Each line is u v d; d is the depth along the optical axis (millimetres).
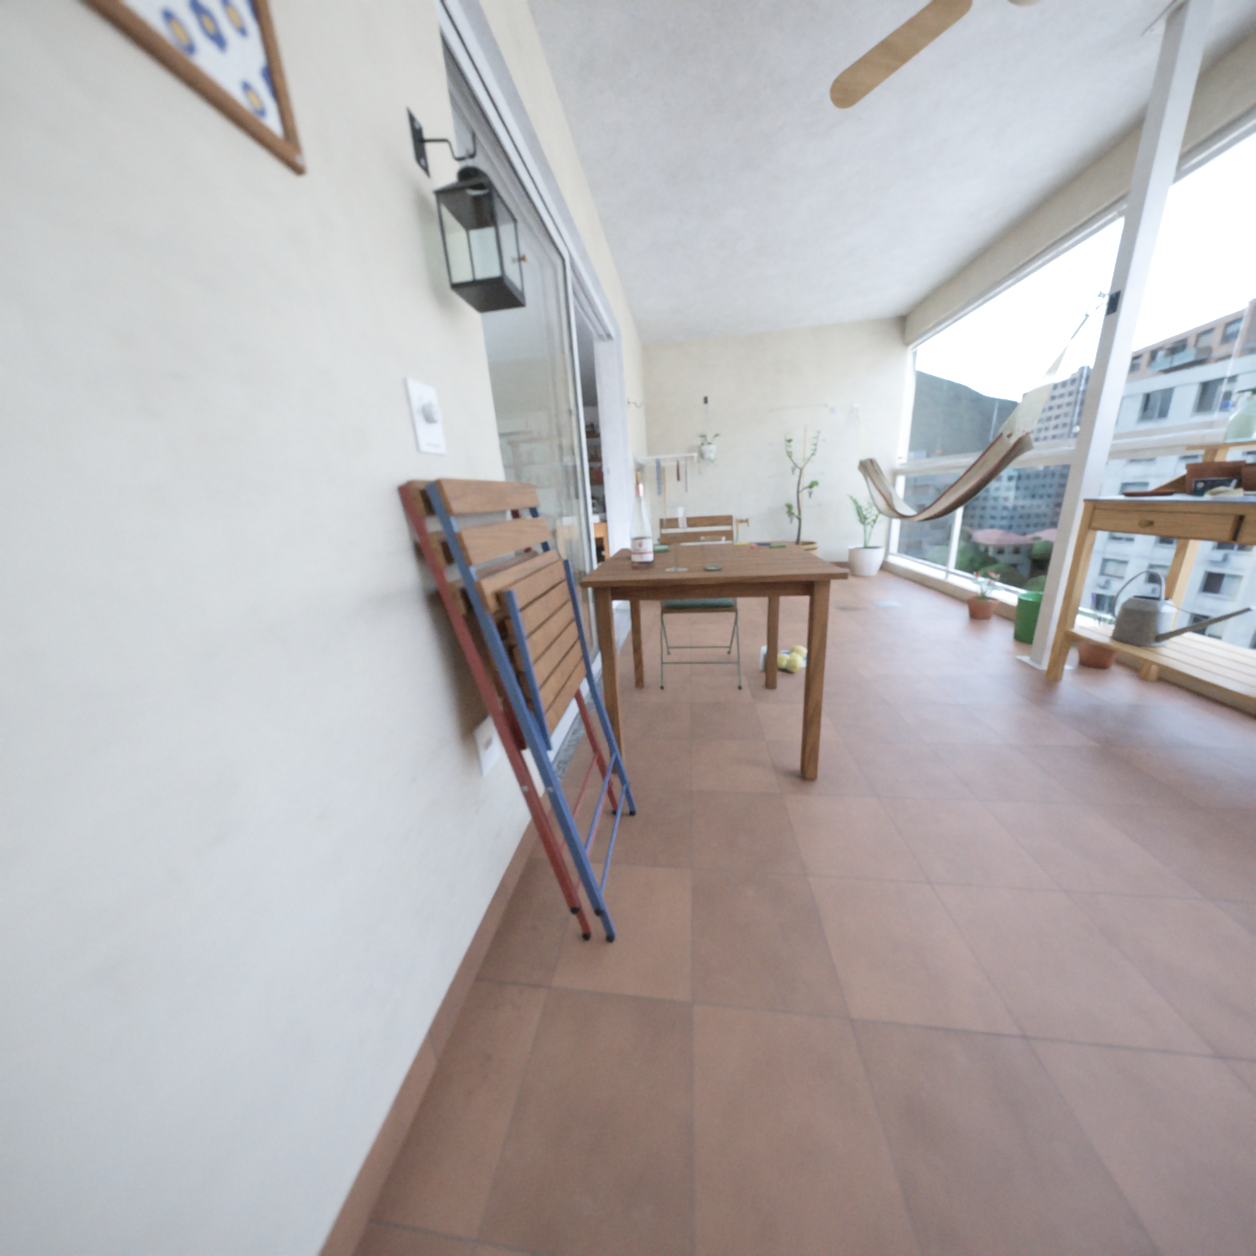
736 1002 801
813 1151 617
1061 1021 744
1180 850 1057
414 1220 578
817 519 4656
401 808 668
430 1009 726
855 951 876
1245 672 1398
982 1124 632
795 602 3515
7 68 295
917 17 1173
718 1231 555
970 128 1901
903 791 1315
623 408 3198
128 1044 344
